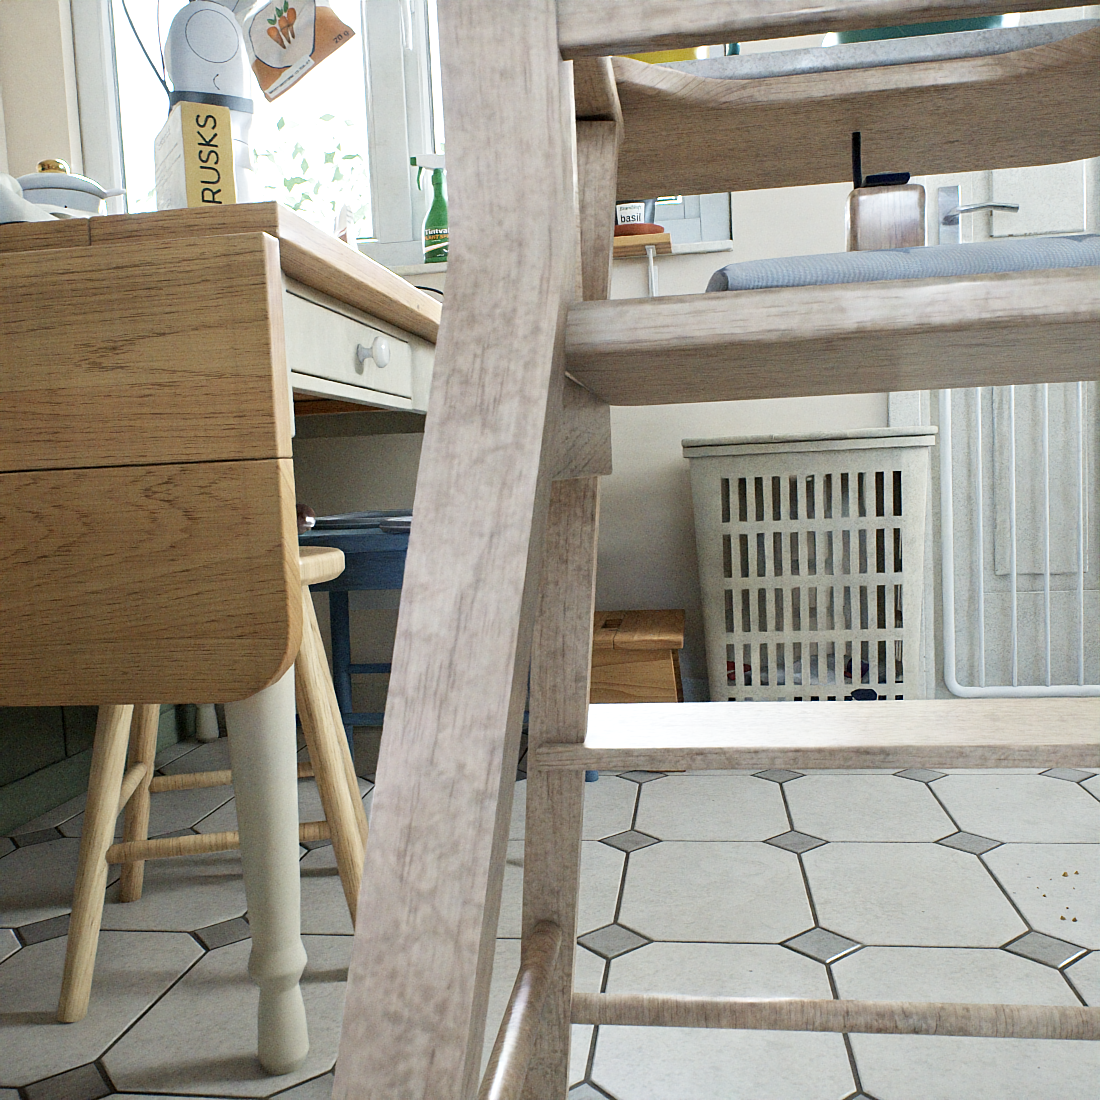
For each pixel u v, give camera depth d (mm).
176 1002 1069
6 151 2252
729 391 556
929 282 330
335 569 1171
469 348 330
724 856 1398
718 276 382
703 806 1607
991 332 339
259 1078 925
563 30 322
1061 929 1140
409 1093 299
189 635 811
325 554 1156
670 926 1193
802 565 1747
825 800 1609
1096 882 1259
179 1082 925
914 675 1763
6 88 2240
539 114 324
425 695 316
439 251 2118
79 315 802
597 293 615
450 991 302
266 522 794
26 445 817
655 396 568
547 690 688
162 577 810
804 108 654
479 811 308
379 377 1209
